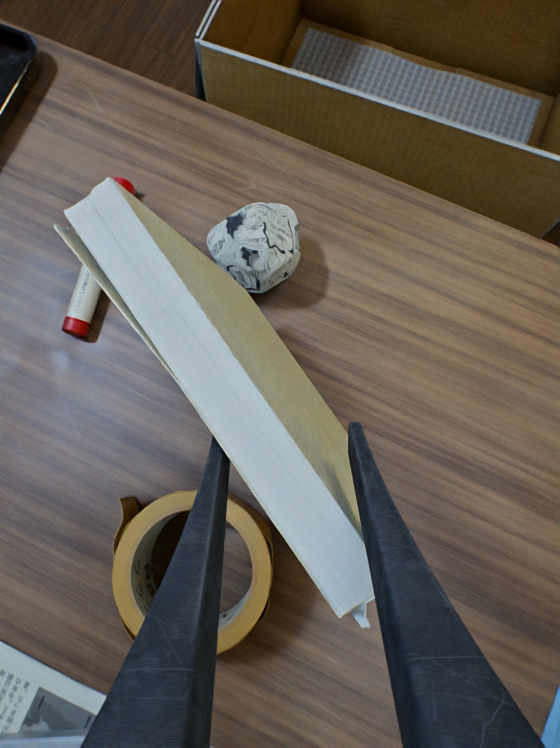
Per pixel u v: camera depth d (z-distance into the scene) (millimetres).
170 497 329
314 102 497
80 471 385
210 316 154
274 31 686
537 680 351
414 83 755
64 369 401
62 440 390
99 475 384
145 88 451
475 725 84
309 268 414
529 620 358
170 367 151
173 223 424
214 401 150
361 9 728
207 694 104
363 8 725
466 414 388
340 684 353
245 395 148
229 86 518
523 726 84
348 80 754
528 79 731
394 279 411
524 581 363
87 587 369
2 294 415
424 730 85
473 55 729
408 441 385
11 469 387
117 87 452
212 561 120
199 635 102
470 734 83
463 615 360
